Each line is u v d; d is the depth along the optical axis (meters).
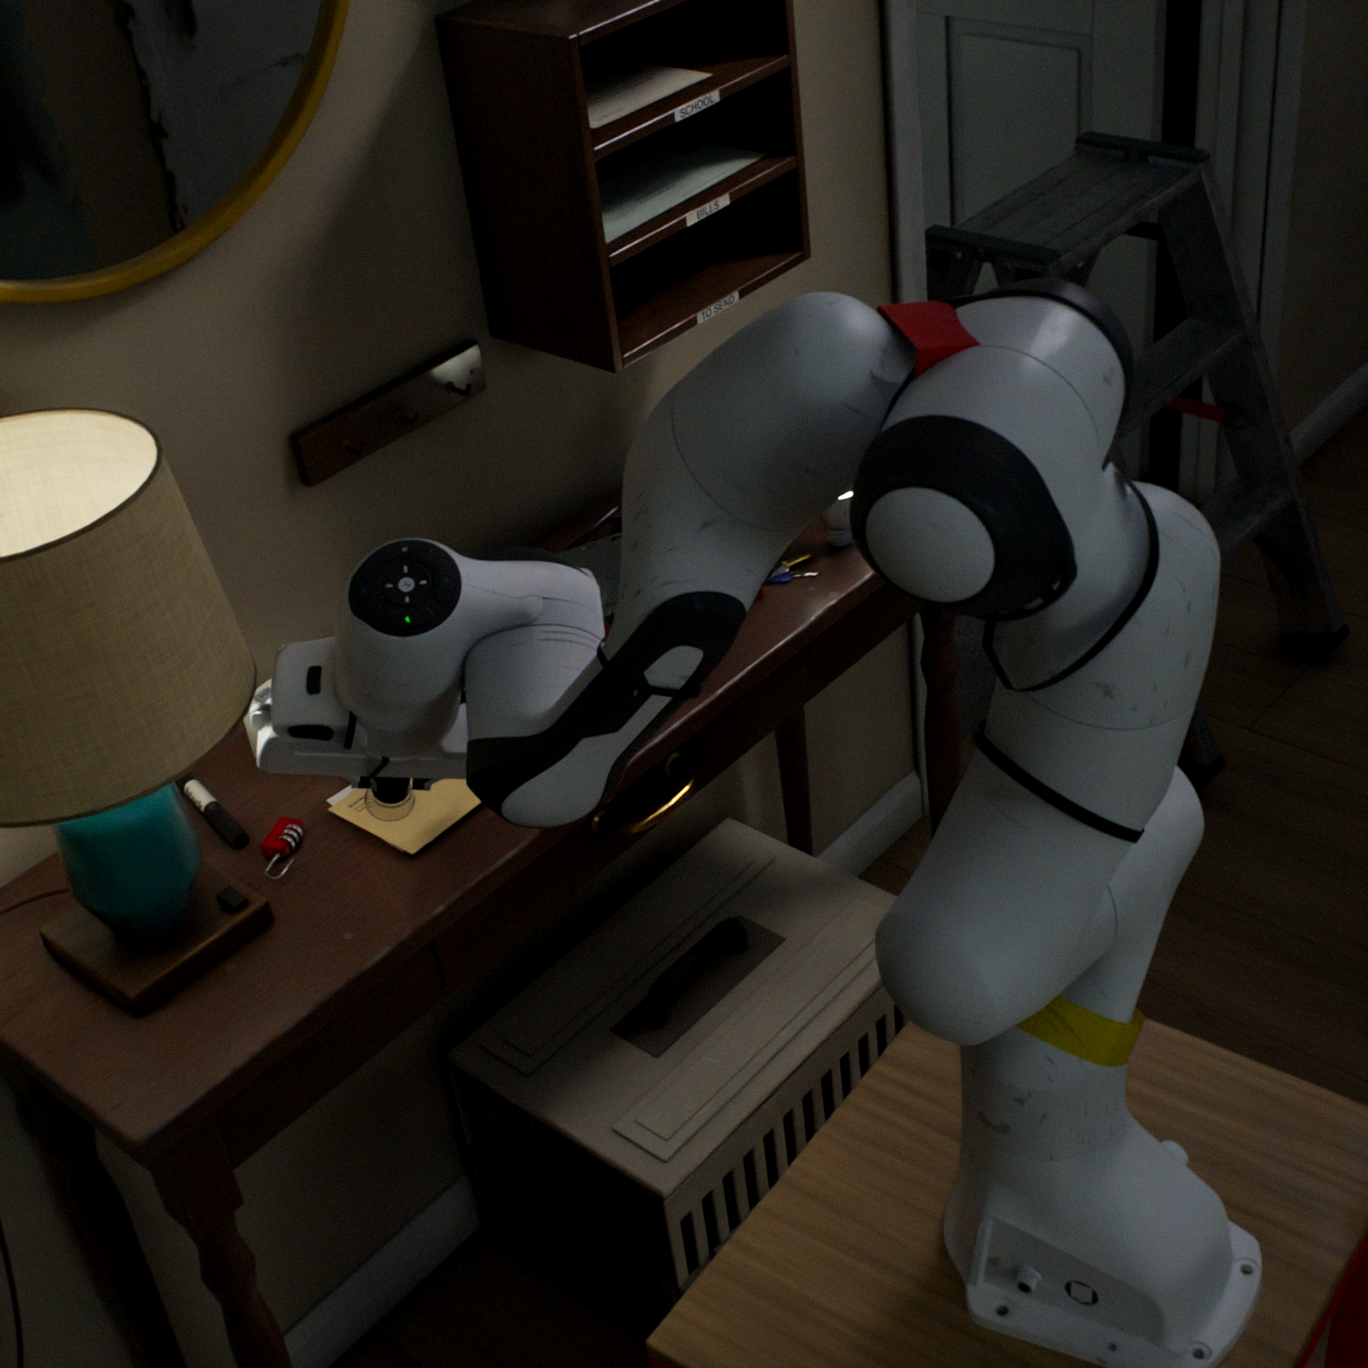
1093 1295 1.268
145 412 1.511
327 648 1.300
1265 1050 2.276
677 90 1.668
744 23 1.743
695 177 1.758
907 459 0.901
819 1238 1.378
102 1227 1.636
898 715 2.590
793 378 0.971
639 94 1.674
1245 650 2.952
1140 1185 1.262
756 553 1.062
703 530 1.045
